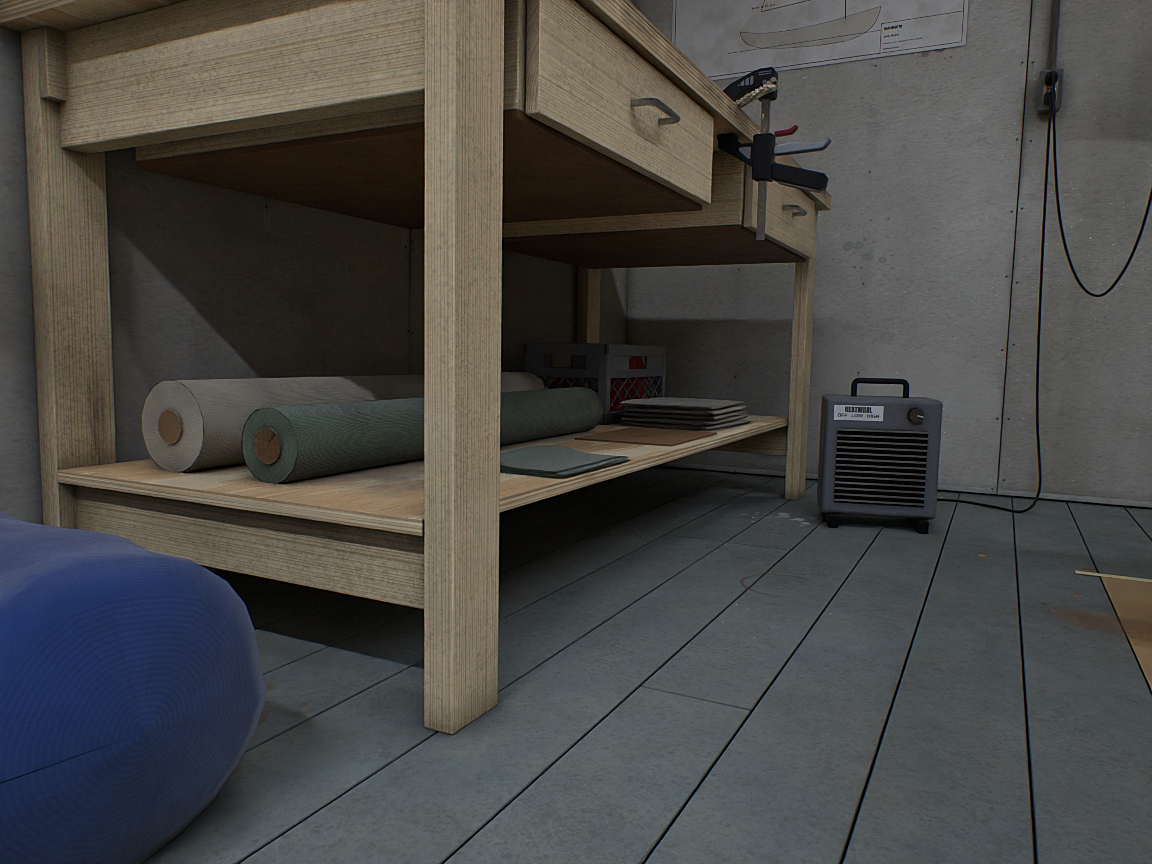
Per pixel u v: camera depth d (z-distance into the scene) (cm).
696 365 284.9
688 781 78.3
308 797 74.2
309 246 159.7
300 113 93.9
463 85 81.2
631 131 112.8
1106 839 70.1
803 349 228.7
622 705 94.9
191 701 64.3
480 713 91.2
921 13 243.9
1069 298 232.8
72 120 111.3
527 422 155.2
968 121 240.8
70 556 60.2
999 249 239.8
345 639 114.9
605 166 113.3
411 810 72.5
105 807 58.7
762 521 201.6
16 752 53.4
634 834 69.5
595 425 184.4
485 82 84.5
